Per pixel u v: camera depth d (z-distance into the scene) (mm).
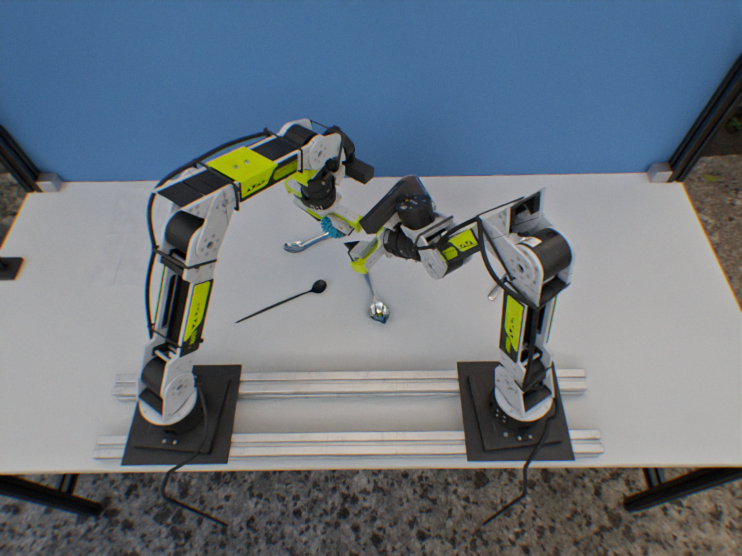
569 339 1030
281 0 905
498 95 1079
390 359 1012
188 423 855
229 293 1104
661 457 901
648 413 945
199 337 778
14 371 1012
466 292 1095
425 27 949
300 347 1030
